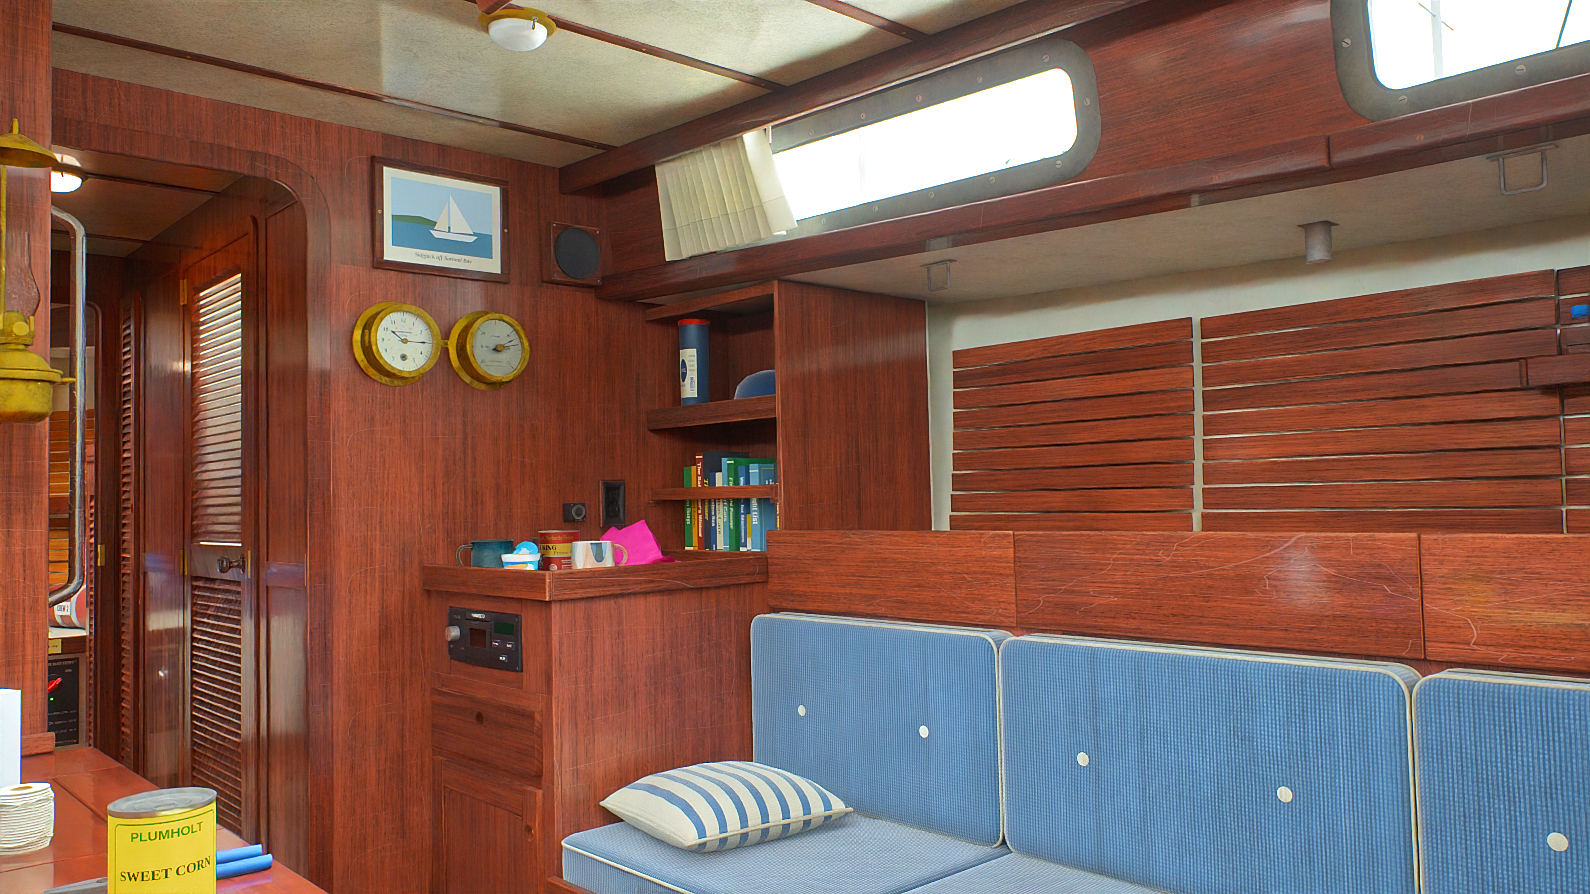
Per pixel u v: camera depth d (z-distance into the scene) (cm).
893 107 241.3
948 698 218.6
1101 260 256.1
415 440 269.9
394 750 262.7
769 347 320.9
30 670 167.0
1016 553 215.6
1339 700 165.5
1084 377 285.7
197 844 91.1
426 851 266.6
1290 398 251.6
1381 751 161.1
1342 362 243.8
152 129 235.6
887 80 225.4
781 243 258.0
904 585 236.1
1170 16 200.4
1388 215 214.3
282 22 206.4
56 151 276.2
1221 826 178.3
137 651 369.2
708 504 302.9
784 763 252.4
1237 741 176.4
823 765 243.3
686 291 294.7
